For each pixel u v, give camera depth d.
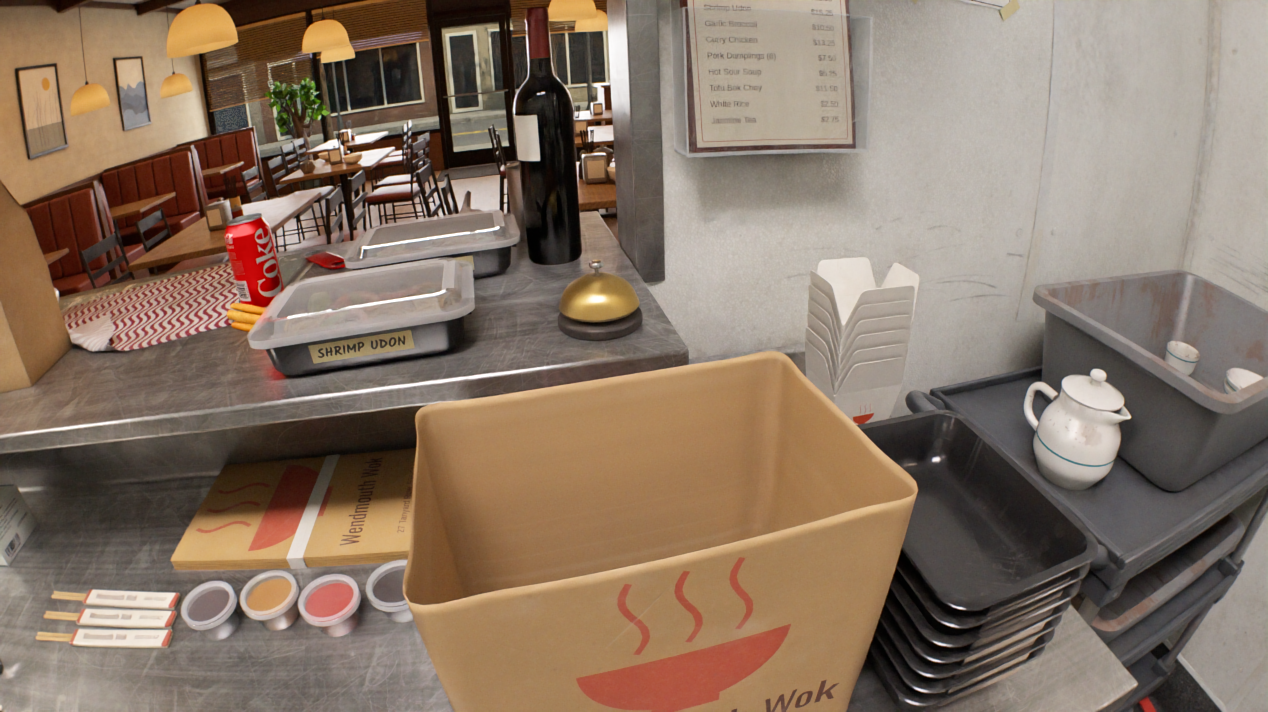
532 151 0.737
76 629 0.471
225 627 0.503
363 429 0.776
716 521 0.545
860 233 0.832
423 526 0.354
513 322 0.643
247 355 0.602
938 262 0.880
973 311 0.935
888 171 0.799
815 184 0.787
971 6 0.709
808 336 0.735
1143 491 0.657
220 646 0.497
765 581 0.317
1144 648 0.746
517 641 0.292
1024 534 0.437
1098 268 0.961
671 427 0.488
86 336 0.648
